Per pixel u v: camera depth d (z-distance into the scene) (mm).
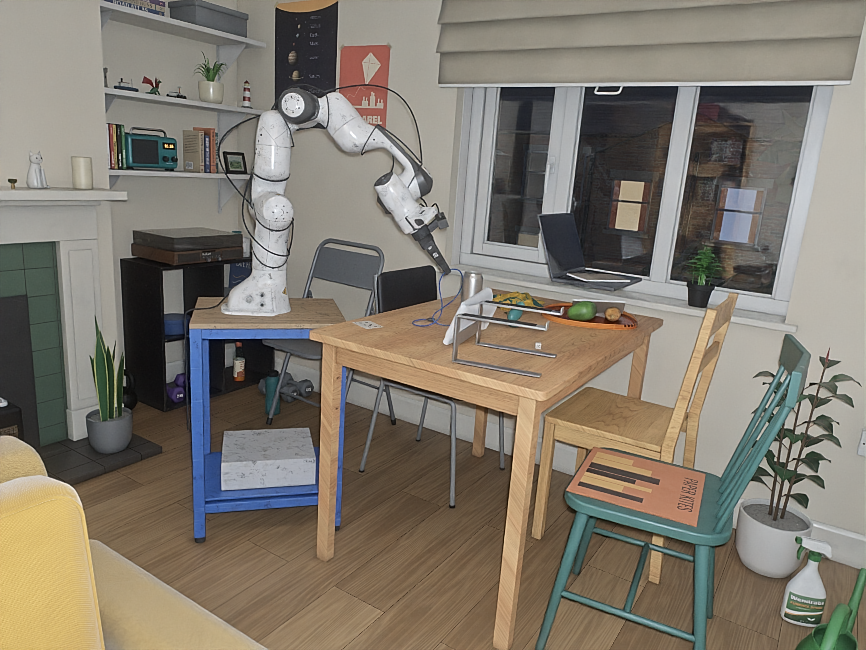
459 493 2525
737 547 2188
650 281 2574
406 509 2380
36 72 2341
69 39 2413
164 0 3046
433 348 1775
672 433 1936
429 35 2788
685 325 2402
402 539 2187
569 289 2588
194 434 1987
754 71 2075
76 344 2599
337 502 2180
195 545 2071
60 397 2624
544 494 2202
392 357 1706
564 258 2332
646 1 2191
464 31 2596
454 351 1647
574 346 1903
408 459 2786
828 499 2236
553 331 2068
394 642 1713
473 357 1717
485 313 1892
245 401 3306
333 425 1931
